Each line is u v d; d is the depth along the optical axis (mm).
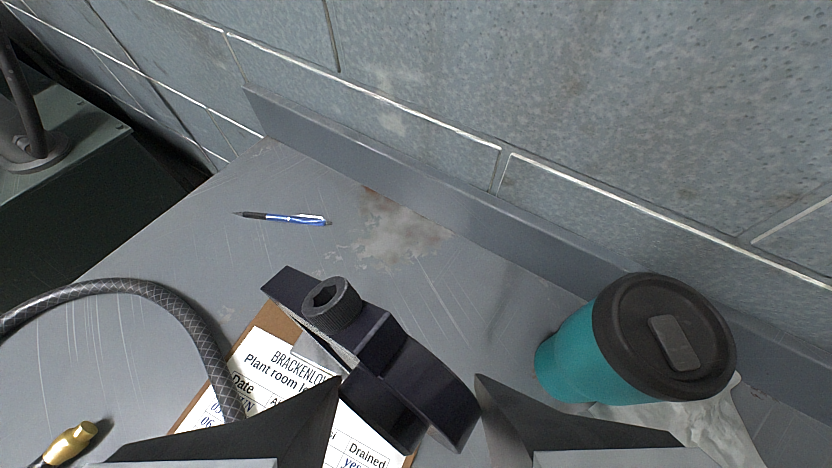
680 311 215
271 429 79
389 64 310
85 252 806
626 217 294
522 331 370
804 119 181
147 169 841
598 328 212
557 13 206
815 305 259
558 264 367
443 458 304
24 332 354
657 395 192
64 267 782
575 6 199
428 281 400
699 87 195
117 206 821
